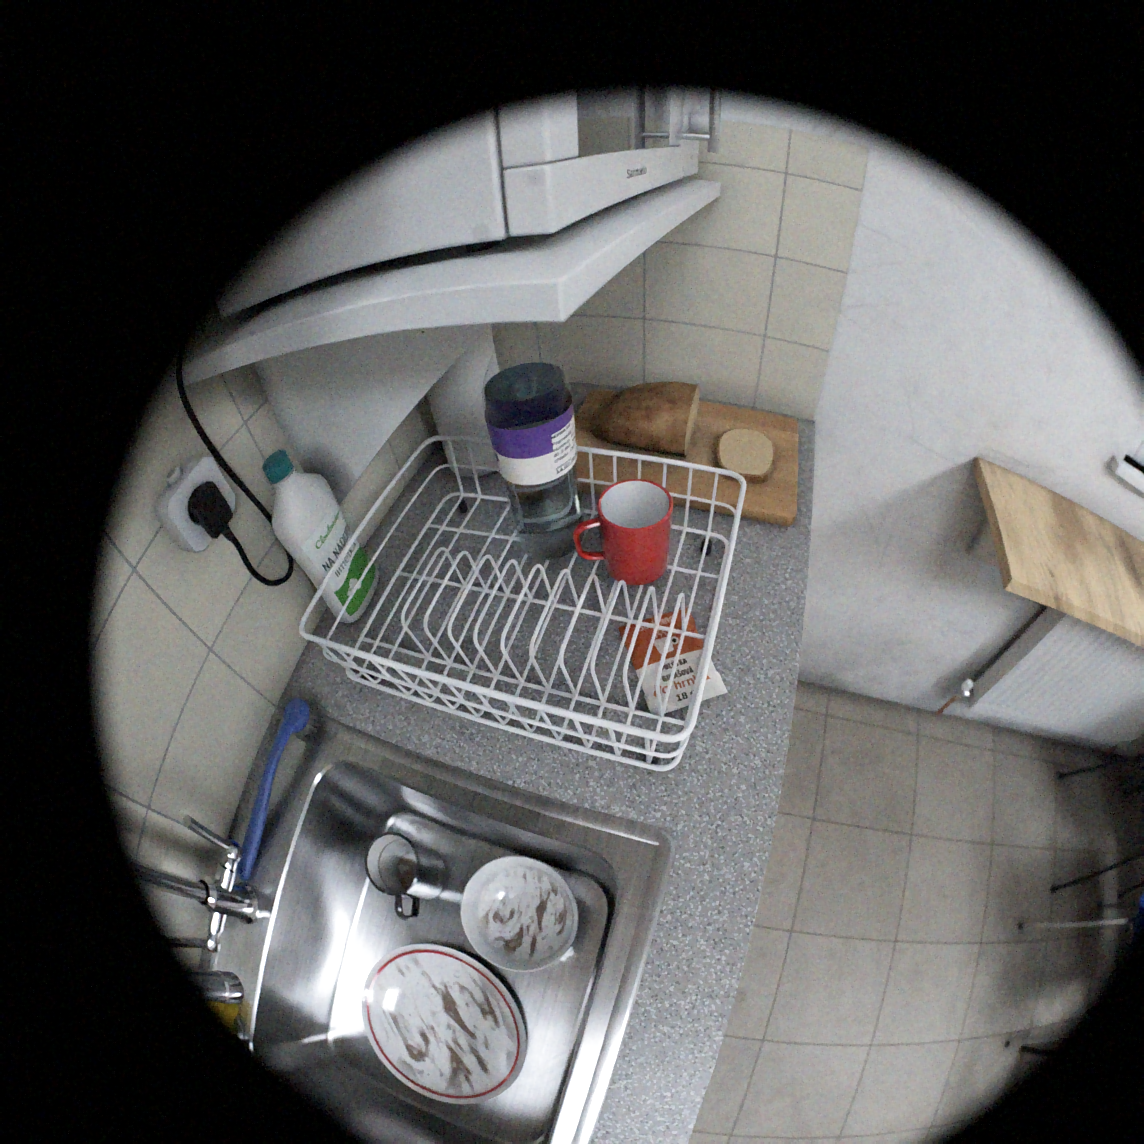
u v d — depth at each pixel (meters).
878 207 0.434
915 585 1.081
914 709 1.526
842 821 1.353
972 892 1.214
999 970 1.068
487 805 0.481
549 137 0.147
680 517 0.675
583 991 0.530
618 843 0.467
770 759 0.512
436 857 0.583
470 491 0.705
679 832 0.475
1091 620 0.588
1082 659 0.939
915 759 1.441
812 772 1.429
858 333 0.635
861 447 0.825
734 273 0.604
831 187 0.429
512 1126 0.417
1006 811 1.335
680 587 0.617
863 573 1.104
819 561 1.115
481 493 0.702
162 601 0.315
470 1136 0.389
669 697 0.539
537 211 0.189
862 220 0.463
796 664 0.567
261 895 0.404
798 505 0.693
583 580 0.621
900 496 0.888
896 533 0.971
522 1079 0.459
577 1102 0.330
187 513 0.298
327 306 0.214
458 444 0.664
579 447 0.562
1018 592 0.611
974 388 0.632
